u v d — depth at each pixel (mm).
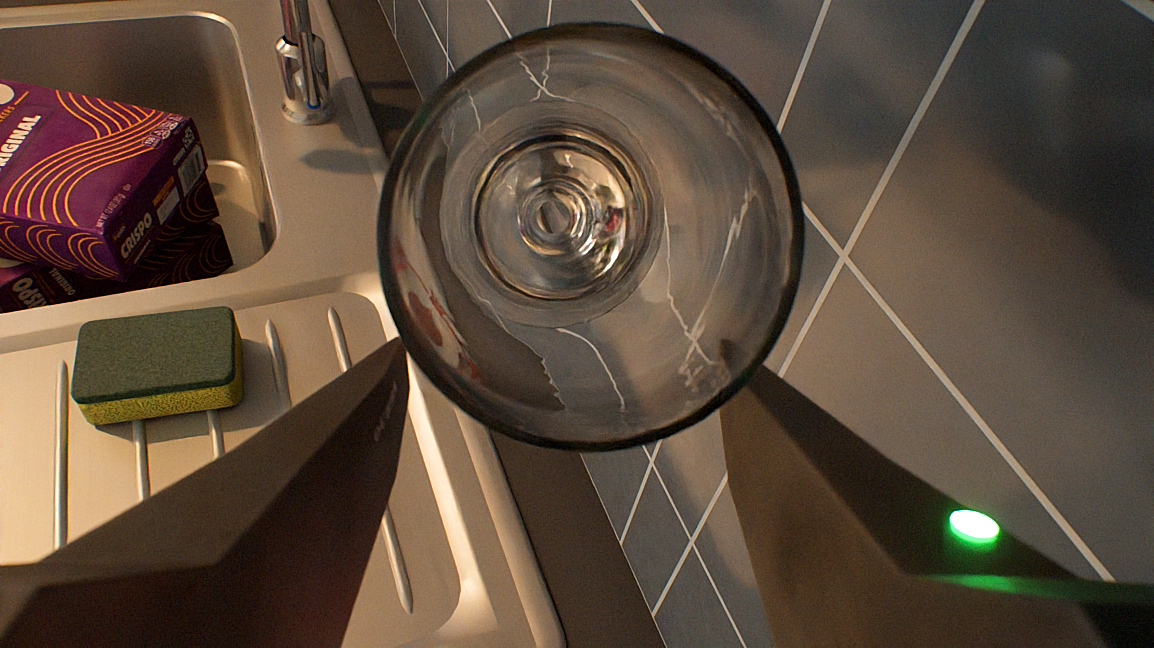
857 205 246
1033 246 192
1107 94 168
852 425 270
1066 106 177
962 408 223
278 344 597
